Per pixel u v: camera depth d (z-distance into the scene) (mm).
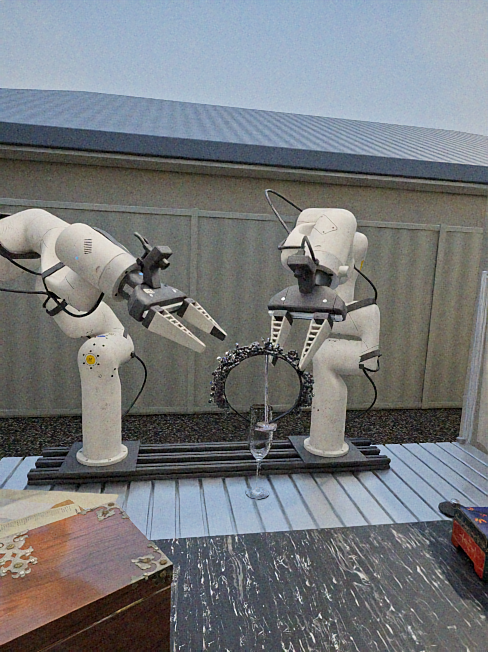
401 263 4119
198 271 3796
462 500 1044
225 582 743
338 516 965
